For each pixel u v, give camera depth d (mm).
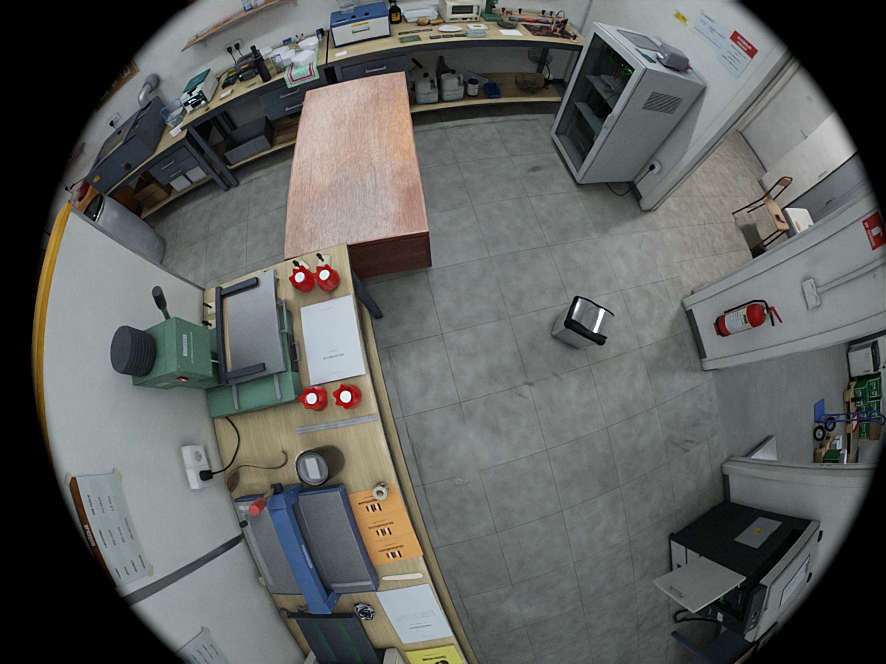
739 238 2400
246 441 974
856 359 2061
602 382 1997
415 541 945
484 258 2131
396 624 853
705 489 1859
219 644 416
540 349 2020
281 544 757
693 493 1851
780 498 1238
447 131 2378
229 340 938
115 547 287
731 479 1784
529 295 2093
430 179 2251
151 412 652
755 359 1516
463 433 1882
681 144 1641
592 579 1690
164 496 582
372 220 1365
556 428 1918
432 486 1800
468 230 2170
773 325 1267
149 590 315
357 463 994
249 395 933
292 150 2275
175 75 1156
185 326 645
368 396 1045
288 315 1050
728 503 1688
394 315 2011
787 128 2042
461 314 2038
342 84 1590
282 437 991
